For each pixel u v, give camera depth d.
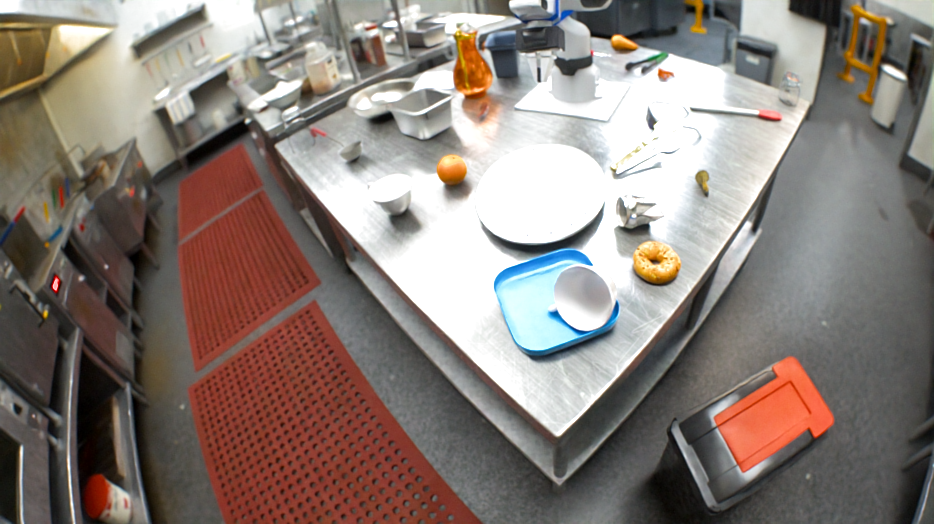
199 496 1.141
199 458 1.279
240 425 1.400
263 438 1.354
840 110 2.778
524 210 0.812
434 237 0.805
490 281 0.698
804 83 2.513
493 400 1.175
